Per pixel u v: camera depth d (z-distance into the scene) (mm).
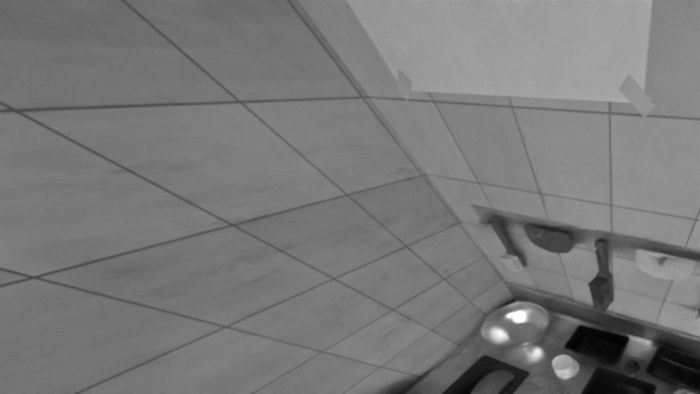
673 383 704
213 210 312
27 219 229
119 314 286
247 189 328
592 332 813
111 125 243
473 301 783
